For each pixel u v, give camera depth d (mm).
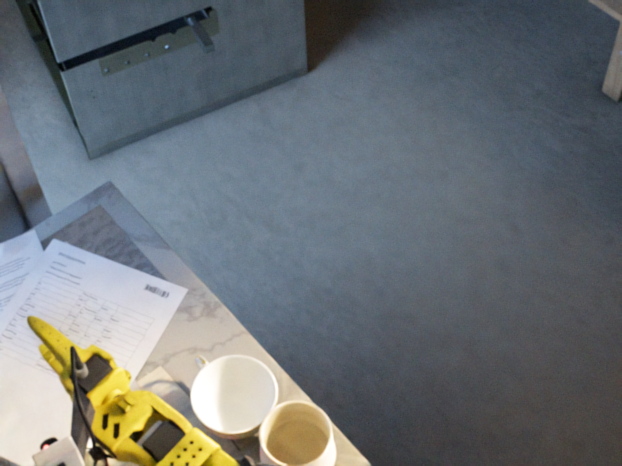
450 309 2138
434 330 2109
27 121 2506
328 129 2449
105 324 1260
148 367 1224
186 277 1299
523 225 2259
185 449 839
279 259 2230
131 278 1300
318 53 2605
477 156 2382
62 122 2499
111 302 1279
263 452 1085
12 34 2699
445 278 2184
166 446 841
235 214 2308
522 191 2315
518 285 2166
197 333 1249
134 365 1224
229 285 2195
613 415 1977
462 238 2244
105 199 1380
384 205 2307
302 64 2525
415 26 2651
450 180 2342
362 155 2397
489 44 2602
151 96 2359
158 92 2360
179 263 1312
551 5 2683
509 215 2277
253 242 2260
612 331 2089
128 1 2116
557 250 2215
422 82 2530
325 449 1076
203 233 2280
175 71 2335
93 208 1371
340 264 2216
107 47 2600
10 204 1431
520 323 2110
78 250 1330
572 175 2337
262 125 2465
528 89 2503
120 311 1271
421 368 2058
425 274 2192
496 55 2577
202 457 831
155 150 2432
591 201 2291
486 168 2359
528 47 2591
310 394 2033
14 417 1188
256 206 2319
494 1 2699
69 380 859
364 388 2036
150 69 2293
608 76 2438
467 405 2005
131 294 1286
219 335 1247
